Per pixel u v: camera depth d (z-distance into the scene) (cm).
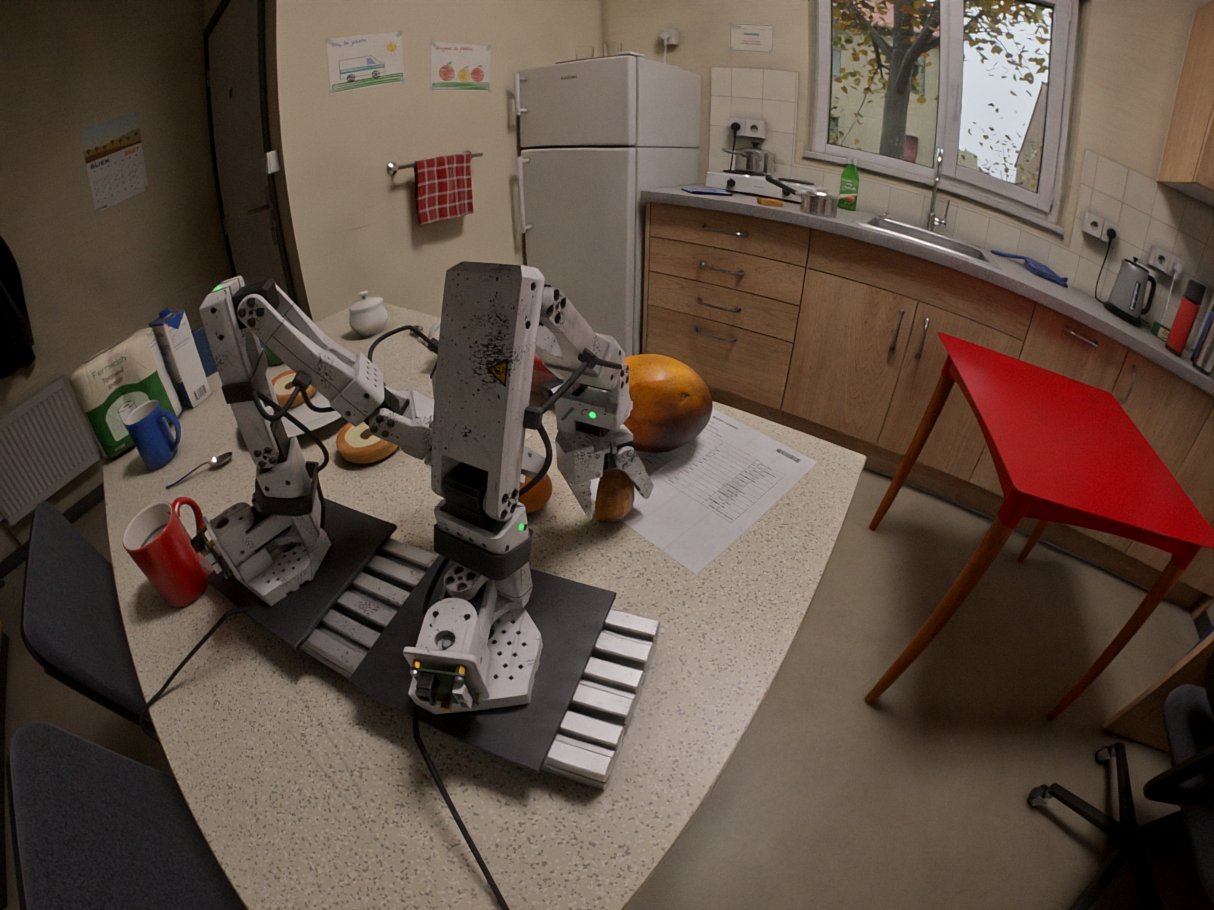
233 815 21.9
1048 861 48.6
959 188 138.1
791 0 131.9
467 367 25.7
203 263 173.4
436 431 27.7
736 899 64.3
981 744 81.9
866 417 161.2
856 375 156.3
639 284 192.9
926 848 64.1
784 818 78.8
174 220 149.5
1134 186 83.3
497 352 24.7
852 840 71.0
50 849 10.7
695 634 39.7
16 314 85.6
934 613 81.0
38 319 101.1
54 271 101.6
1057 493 56.3
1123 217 92.9
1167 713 38.0
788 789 84.5
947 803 71.9
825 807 79.2
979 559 70.0
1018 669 96.6
